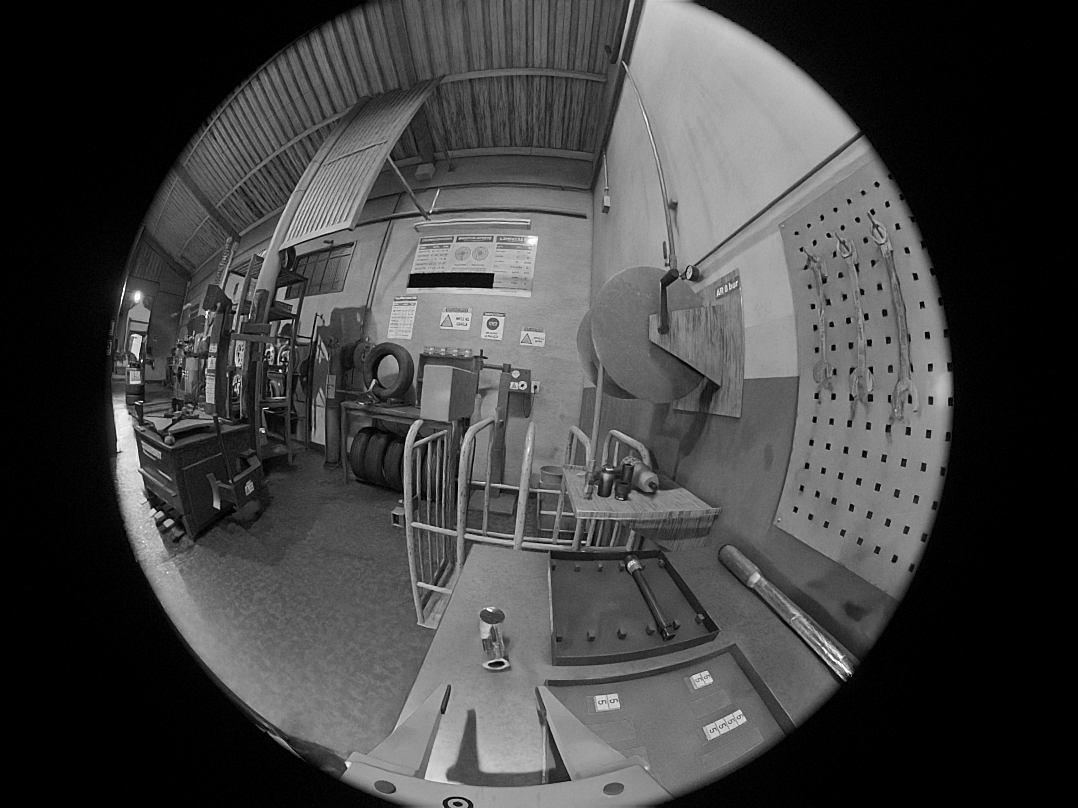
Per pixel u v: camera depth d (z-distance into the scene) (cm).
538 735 8.5
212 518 67.2
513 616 25.6
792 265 26.5
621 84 95.4
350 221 134.9
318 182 137.0
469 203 269.4
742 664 10.7
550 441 273.3
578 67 123.3
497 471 255.8
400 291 275.0
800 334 27.4
